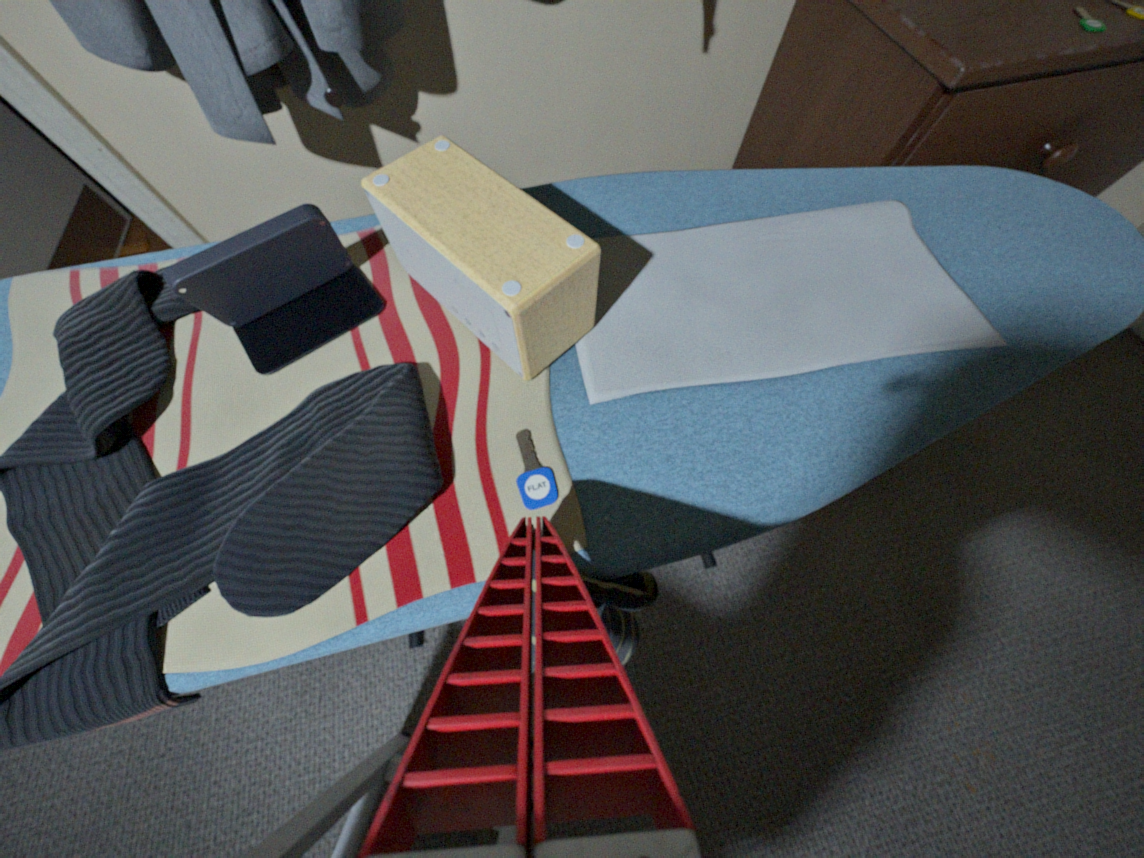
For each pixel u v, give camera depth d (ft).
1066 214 1.119
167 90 1.853
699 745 2.889
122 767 2.879
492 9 1.872
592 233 1.111
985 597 3.261
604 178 1.205
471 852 0.283
